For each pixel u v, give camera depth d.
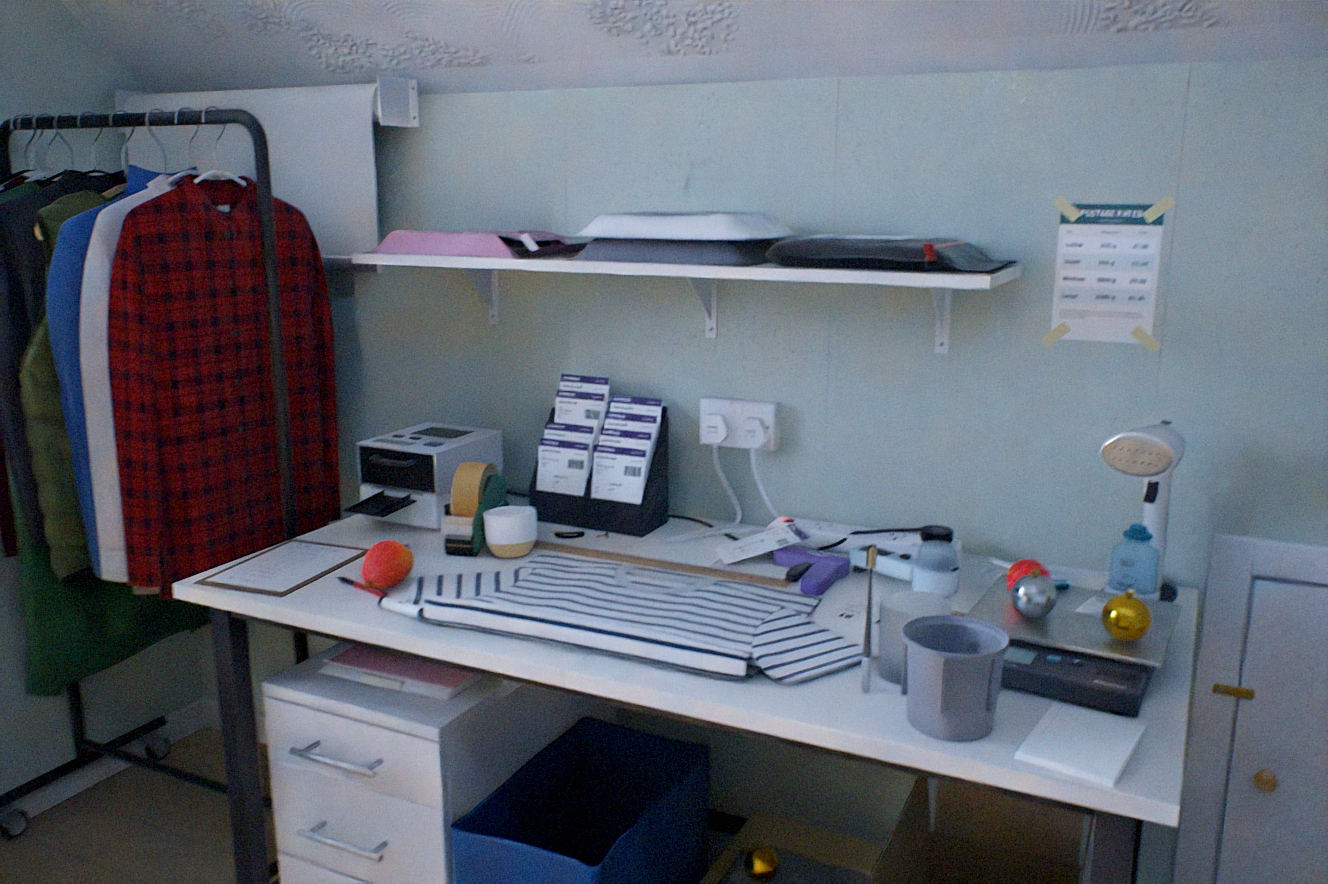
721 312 2.022
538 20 1.983
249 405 2.084
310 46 2.238
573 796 2.043
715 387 2.059
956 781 1.272
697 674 1.430
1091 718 1.296
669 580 1.739
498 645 1.519
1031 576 1.483
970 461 1.876
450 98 2.184
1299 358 1.629
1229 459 1.698
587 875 1.602
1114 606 1.404
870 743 1.268
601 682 1.420
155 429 1.887
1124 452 1.590
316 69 2.300
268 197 1.935
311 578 1.768
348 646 1.919
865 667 1.369
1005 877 1.774
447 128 2.202
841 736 1.283
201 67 2.415
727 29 1.868
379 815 1.762
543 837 1.965
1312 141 1.566
